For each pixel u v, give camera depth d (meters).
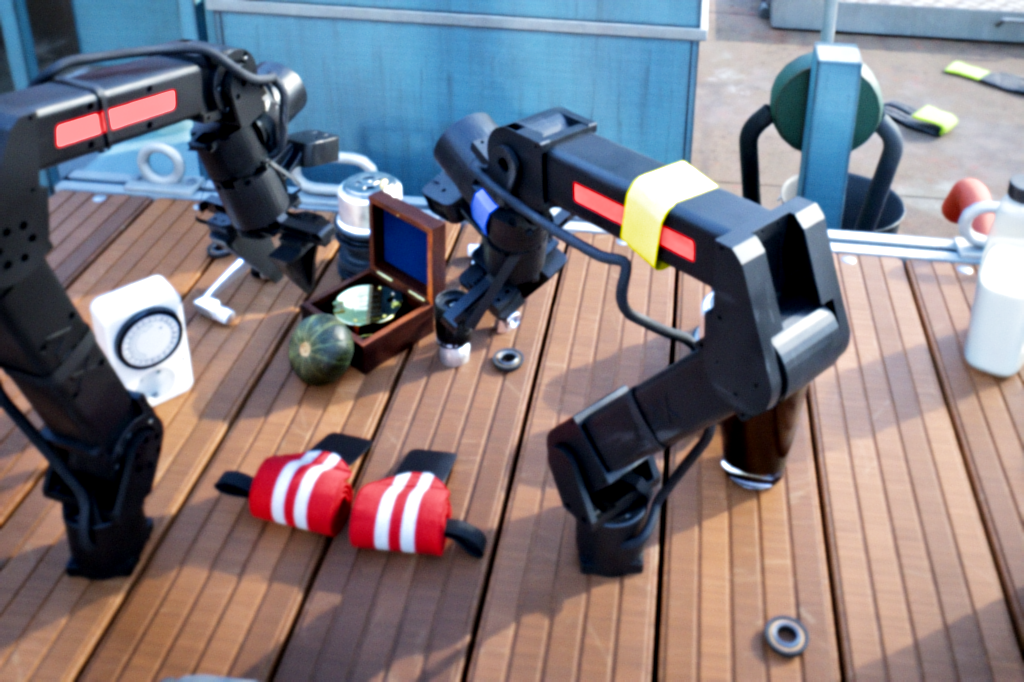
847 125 1.636
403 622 0.832
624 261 0.724
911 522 0.935
